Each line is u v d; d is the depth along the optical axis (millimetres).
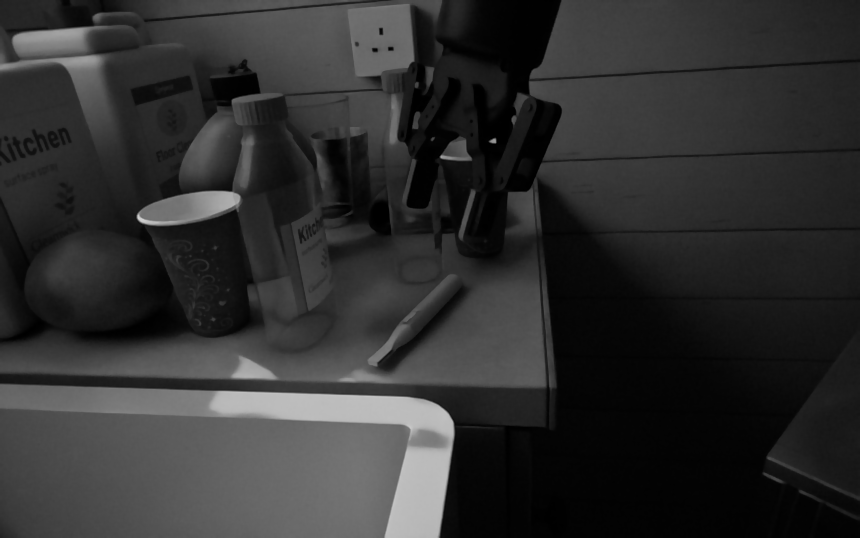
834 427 431
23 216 497
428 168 433
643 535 1145
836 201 794
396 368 416
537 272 543
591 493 1113
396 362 423
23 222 497
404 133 432
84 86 612
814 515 398
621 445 1047
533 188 785
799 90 737
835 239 818
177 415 387
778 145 771
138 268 466
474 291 517
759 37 716
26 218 500
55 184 532
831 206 798
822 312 872
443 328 462
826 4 690
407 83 426
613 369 974
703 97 757
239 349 457
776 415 971
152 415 390
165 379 431
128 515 444
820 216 806
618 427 1029
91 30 599
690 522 1110
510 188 359
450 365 414
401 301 510
